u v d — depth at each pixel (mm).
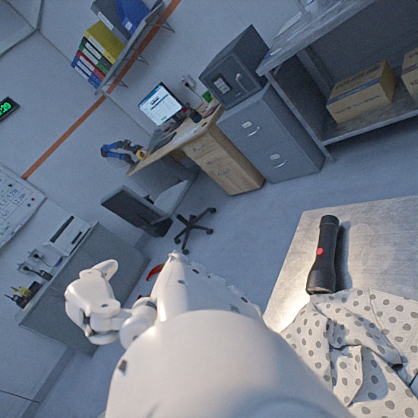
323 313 413
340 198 1832
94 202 3373
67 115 3308
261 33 2212
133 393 89
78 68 2976
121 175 3611
